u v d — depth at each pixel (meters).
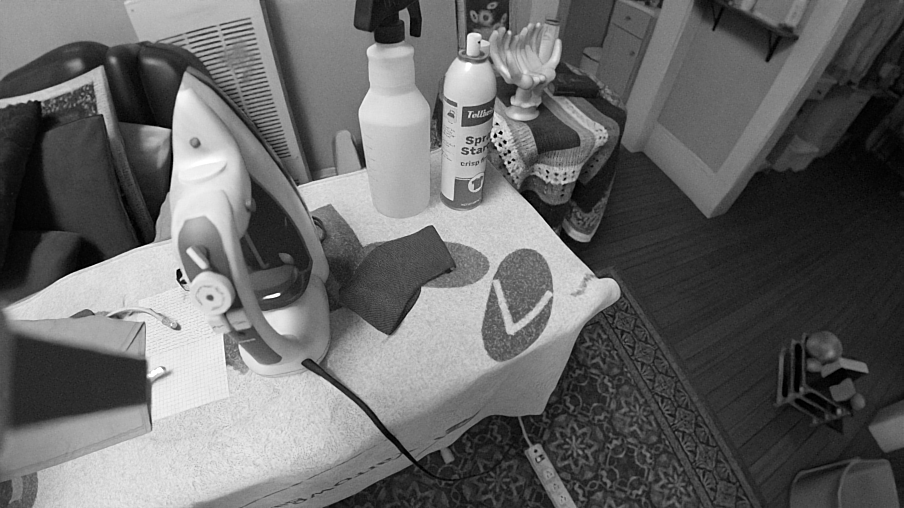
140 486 0.256
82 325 0.339
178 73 0.731
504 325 0.398
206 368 0.349
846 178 2.405
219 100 0.239
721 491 0.978
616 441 1.111
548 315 0.407
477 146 0.435
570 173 0.980
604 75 2.198
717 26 1.464
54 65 0.564
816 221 1.951
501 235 0.494
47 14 0.675
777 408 1.163
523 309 0.414
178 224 0.213
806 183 2.245
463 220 0.509
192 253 0.204
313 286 0.386
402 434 0.377
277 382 0.349
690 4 1.459
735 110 1.536
